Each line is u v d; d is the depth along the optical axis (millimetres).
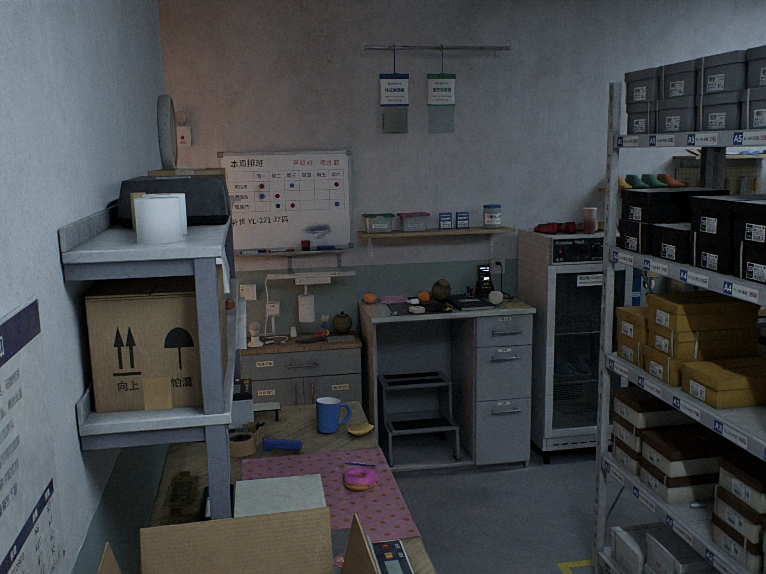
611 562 2987
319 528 1316
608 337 2902
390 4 4052
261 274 4188
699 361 2465
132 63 2170
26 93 1089
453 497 3845
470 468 4160
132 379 1335
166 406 1353
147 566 1255
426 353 4439
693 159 4379
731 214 2174
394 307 4073
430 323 4410
